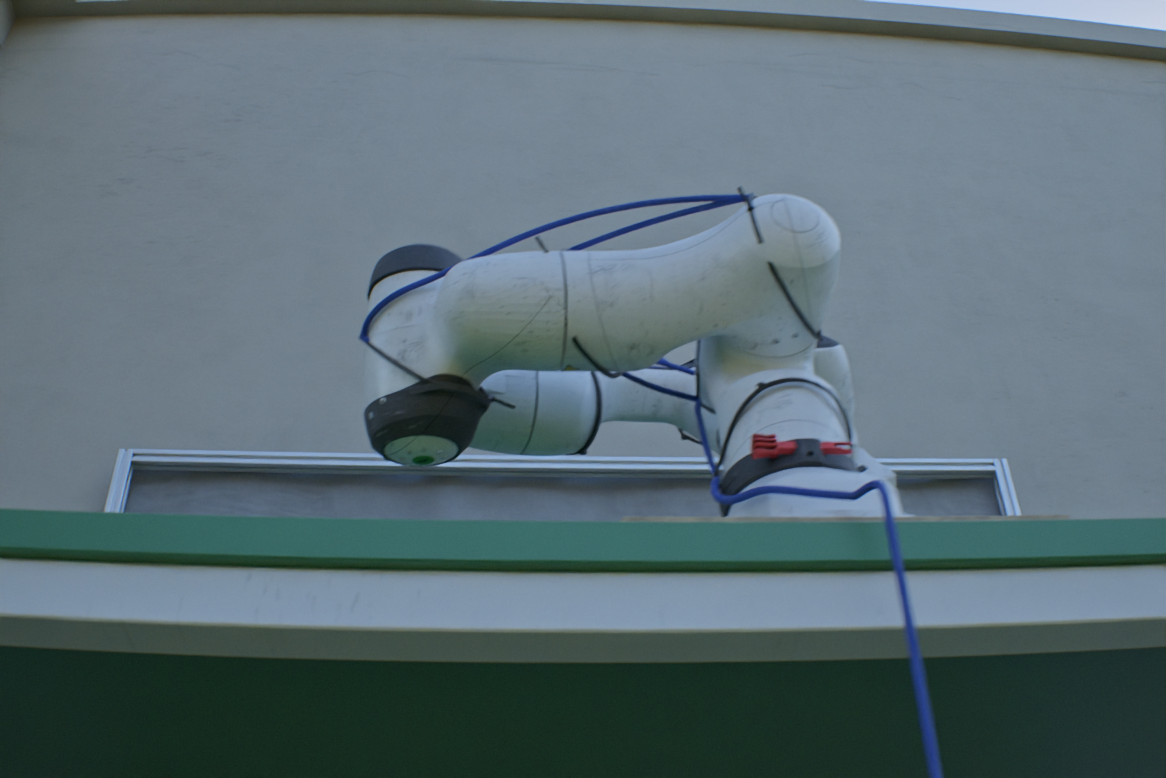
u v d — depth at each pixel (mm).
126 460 2354
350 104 3209
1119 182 3228
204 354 2644
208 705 953
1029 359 2788
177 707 956
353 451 2508
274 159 3056
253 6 3441
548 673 916
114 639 778
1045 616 799
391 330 1158
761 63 3435
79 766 1055
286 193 2979
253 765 1046
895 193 3120
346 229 2911
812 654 812
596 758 1042
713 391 1134
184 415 2537
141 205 2926
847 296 2875
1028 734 1049
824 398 1057
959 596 806
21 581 771
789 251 1068
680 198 1141
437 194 3006
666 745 1026
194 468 2377
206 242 2858
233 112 3166
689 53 3442
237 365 2630
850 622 790
